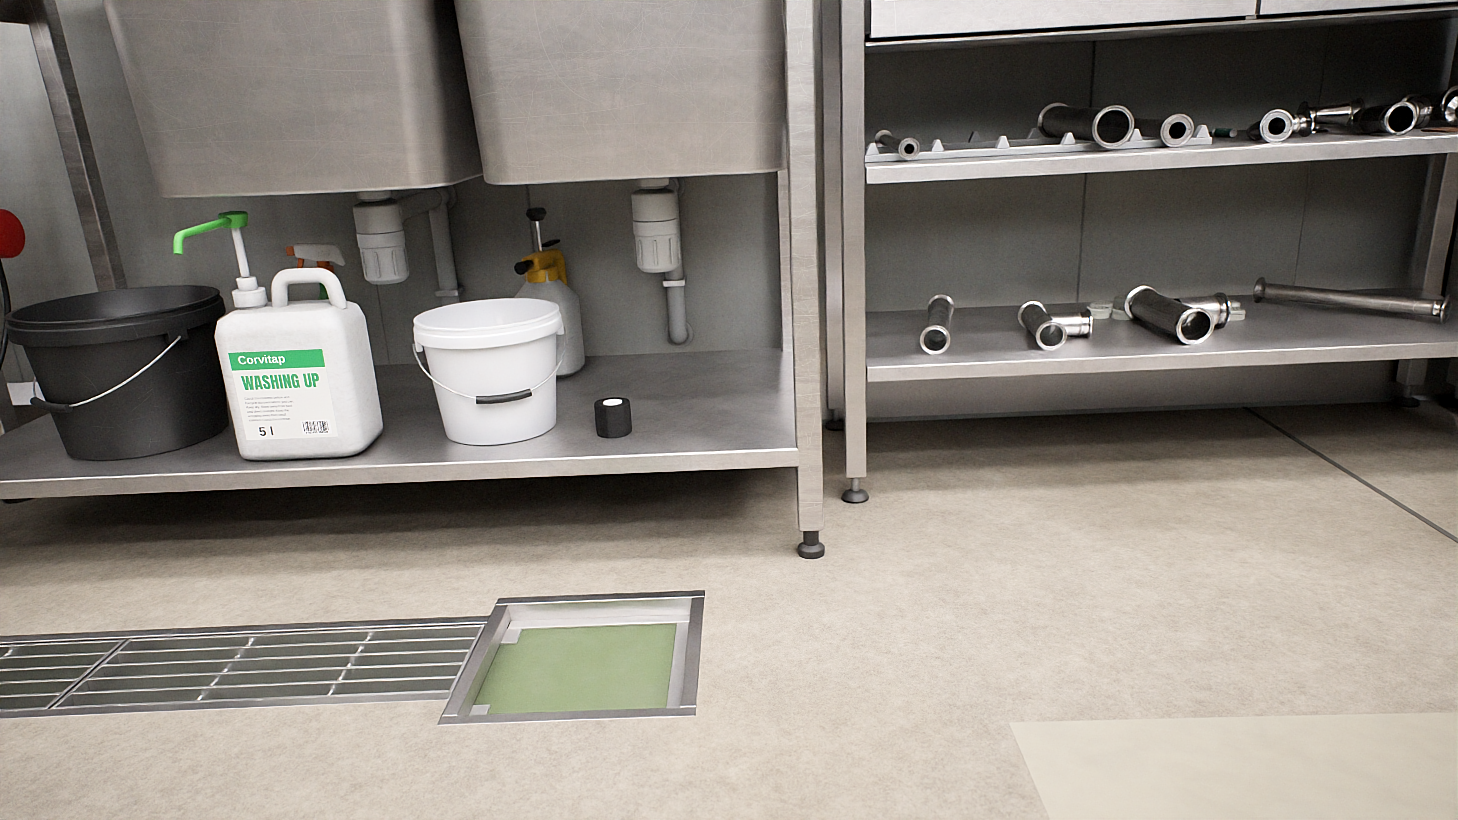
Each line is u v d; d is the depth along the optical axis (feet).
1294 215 6.571
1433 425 6.287
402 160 4.425
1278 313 6.003
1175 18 4.729
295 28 4.242
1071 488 5.600
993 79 6.329
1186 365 5.287
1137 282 6.720
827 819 3.173
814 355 4.592
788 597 4.556
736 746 3.544
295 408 4.805
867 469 6.021
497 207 6.619
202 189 4.481
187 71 4.308
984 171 4.988
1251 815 3.113
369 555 5.204
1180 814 3.128
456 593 4.752
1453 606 4.235
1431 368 6.712
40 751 3.740
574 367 6.141
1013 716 3.636
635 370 6.220
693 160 4.409
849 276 5.156
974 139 5.850
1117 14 4.726
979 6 4.721
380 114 4.358
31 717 3.957
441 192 6.419
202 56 4.286
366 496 5.996
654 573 4.848
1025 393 6.802
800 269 4.468
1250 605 4.308
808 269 4.468
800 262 4.458
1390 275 6.686
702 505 5.616
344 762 3.573
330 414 4.812
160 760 3.645
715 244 6.676
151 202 6.642
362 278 6.780
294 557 5.228
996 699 3.739
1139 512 5.256
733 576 4.778
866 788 3.303
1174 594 4.425
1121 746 3.449
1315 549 4.774
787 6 4.129
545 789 3.376
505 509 5.700
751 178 6.538
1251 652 3.966
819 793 3.290
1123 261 6.677
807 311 4.528
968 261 6.690
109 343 4.828
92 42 6.337
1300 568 4.602
